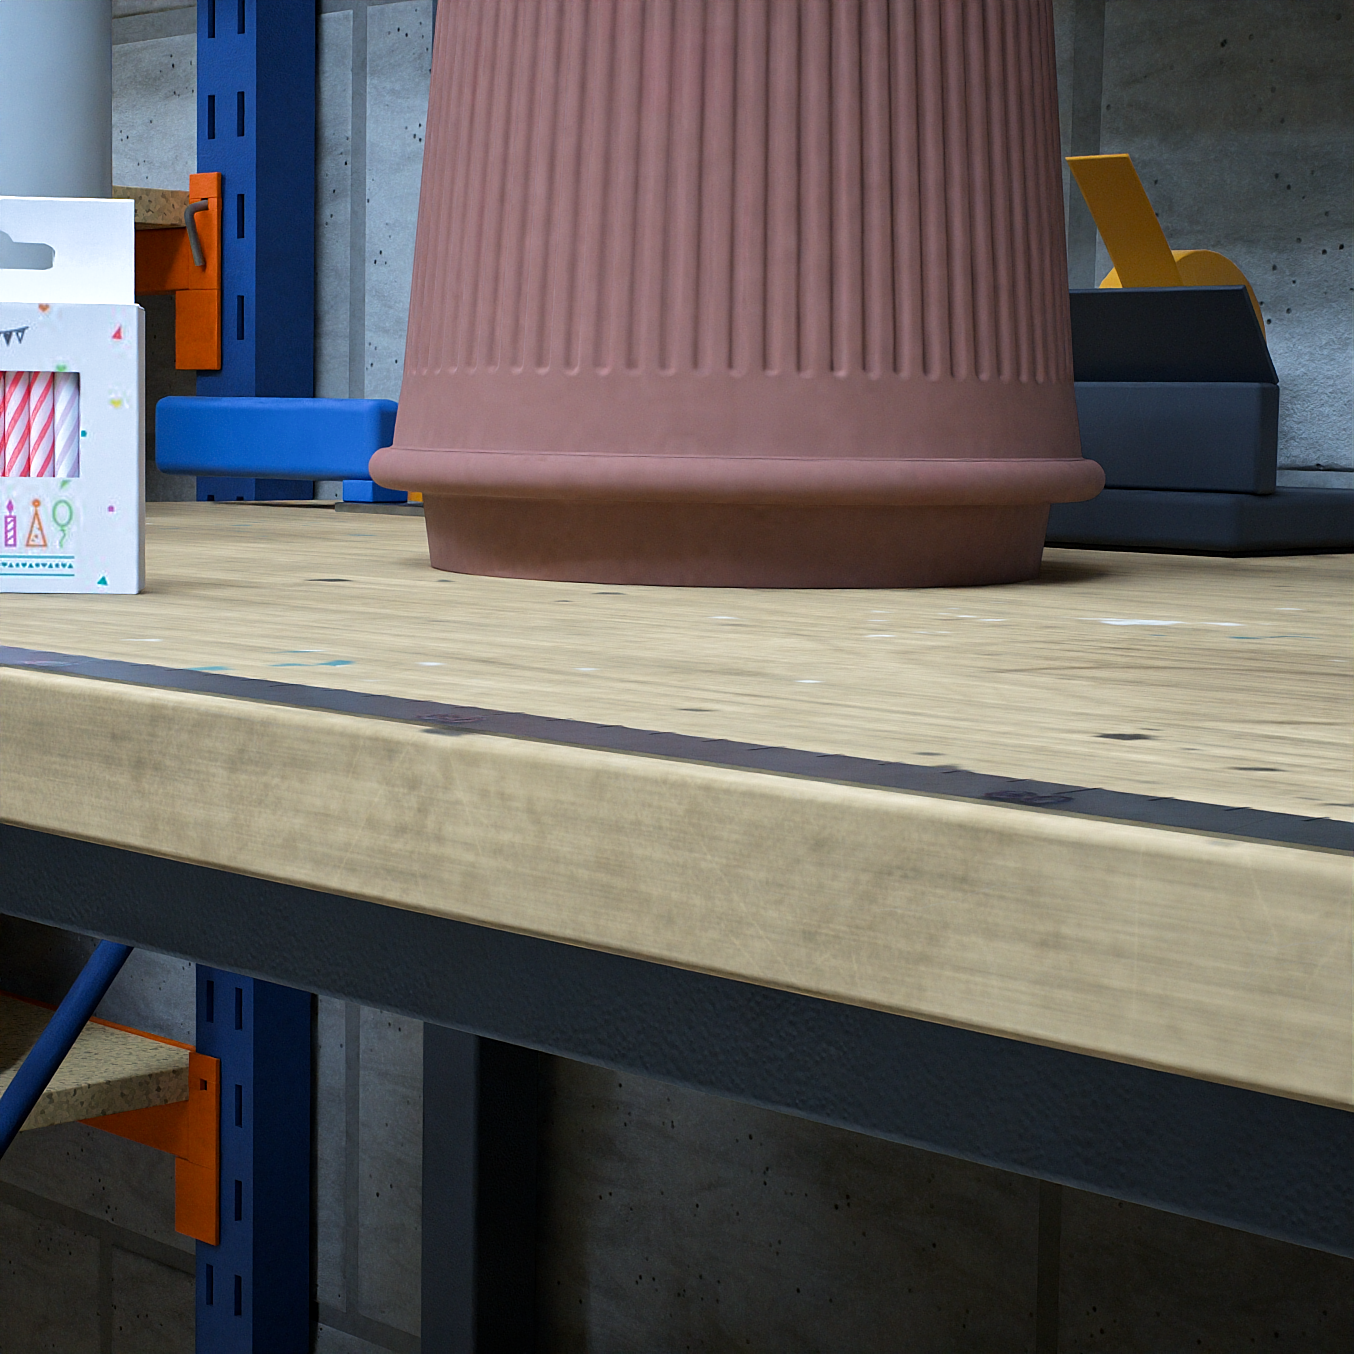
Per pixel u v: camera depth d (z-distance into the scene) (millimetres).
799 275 690
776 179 690
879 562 707
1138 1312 1110
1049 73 743
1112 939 300
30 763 450
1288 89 1034
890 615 614
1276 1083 286
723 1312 1277
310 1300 1499
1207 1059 292
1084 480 736
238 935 489
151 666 460
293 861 402
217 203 1425
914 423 698
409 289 1396
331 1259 1482
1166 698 441
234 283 1424
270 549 851
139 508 640
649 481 684
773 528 698
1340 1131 334
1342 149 1019
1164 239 890
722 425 688
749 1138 1259
